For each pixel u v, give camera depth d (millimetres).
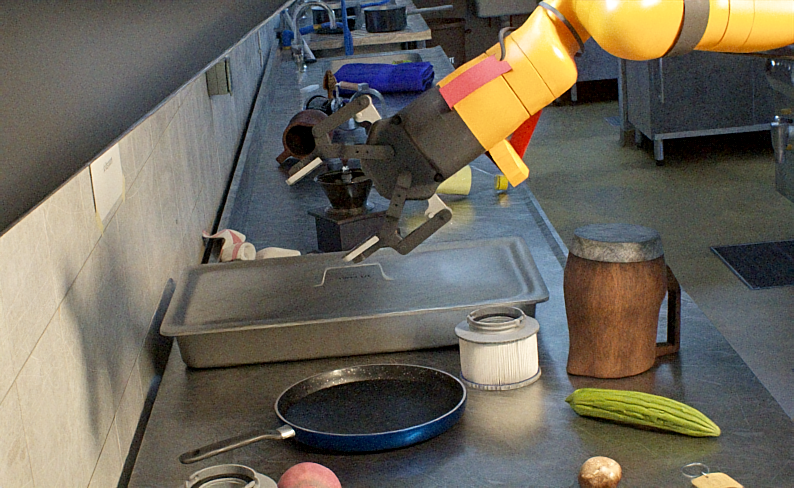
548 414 1654
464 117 1202
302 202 3409
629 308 1709
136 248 1910
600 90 9736
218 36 945
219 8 940
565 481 1476
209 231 2852
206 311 1948
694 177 7050
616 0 1168
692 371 1744
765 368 4481
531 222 3040
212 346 1893
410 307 1879
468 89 1199
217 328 1867
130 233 1872
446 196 3338
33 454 1231
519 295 1901
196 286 2080
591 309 1721
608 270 1703
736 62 7198
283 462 1589
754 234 5970
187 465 1603
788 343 4678
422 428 1585
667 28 1187
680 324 1802
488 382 1752
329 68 5837
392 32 6549
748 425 1569
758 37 1239
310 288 2010
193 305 1986
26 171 965
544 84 1200
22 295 1249
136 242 1915
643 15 1166
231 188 3174
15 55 943
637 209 6543
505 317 1794
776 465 1463
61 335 1393
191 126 2706
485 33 9859
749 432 1551
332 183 2805
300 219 3248
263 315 1908
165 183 2263
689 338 1858
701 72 7207
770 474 1444
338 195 2827
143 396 1851
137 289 1886
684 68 7198
